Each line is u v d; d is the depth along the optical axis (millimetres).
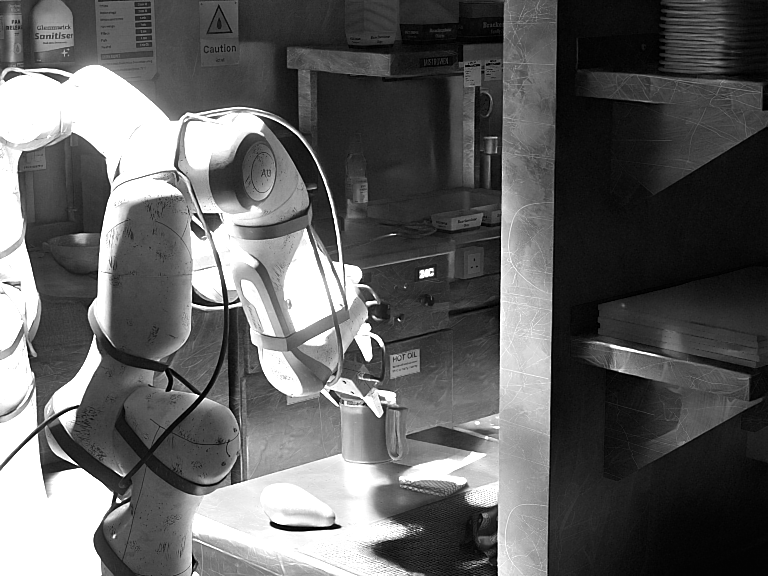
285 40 5339
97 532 1976
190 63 5092
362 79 5455
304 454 4557
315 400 4555
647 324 1881
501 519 2008
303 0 5366
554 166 1863
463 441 2895
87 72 2493
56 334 3953
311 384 2239
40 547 2522
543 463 1943
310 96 5238
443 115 5743
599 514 2019
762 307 1903
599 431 1994
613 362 1885
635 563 2087
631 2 1914
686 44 1800
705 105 1741
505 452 1986
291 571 2377
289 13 5334
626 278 1986
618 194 1931
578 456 1973
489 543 2316
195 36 5090
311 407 4549
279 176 2077
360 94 5459
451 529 2456
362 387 2407
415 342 4795
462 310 5006
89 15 4816
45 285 4224
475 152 5803
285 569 2387
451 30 5392
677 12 1795
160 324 1906
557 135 1859
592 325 1950
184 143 1950
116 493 2018
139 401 1928
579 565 2007
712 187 2080
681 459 2123
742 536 2250
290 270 2312
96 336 1923
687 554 2165
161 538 1944
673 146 1864
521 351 1943
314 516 2453
